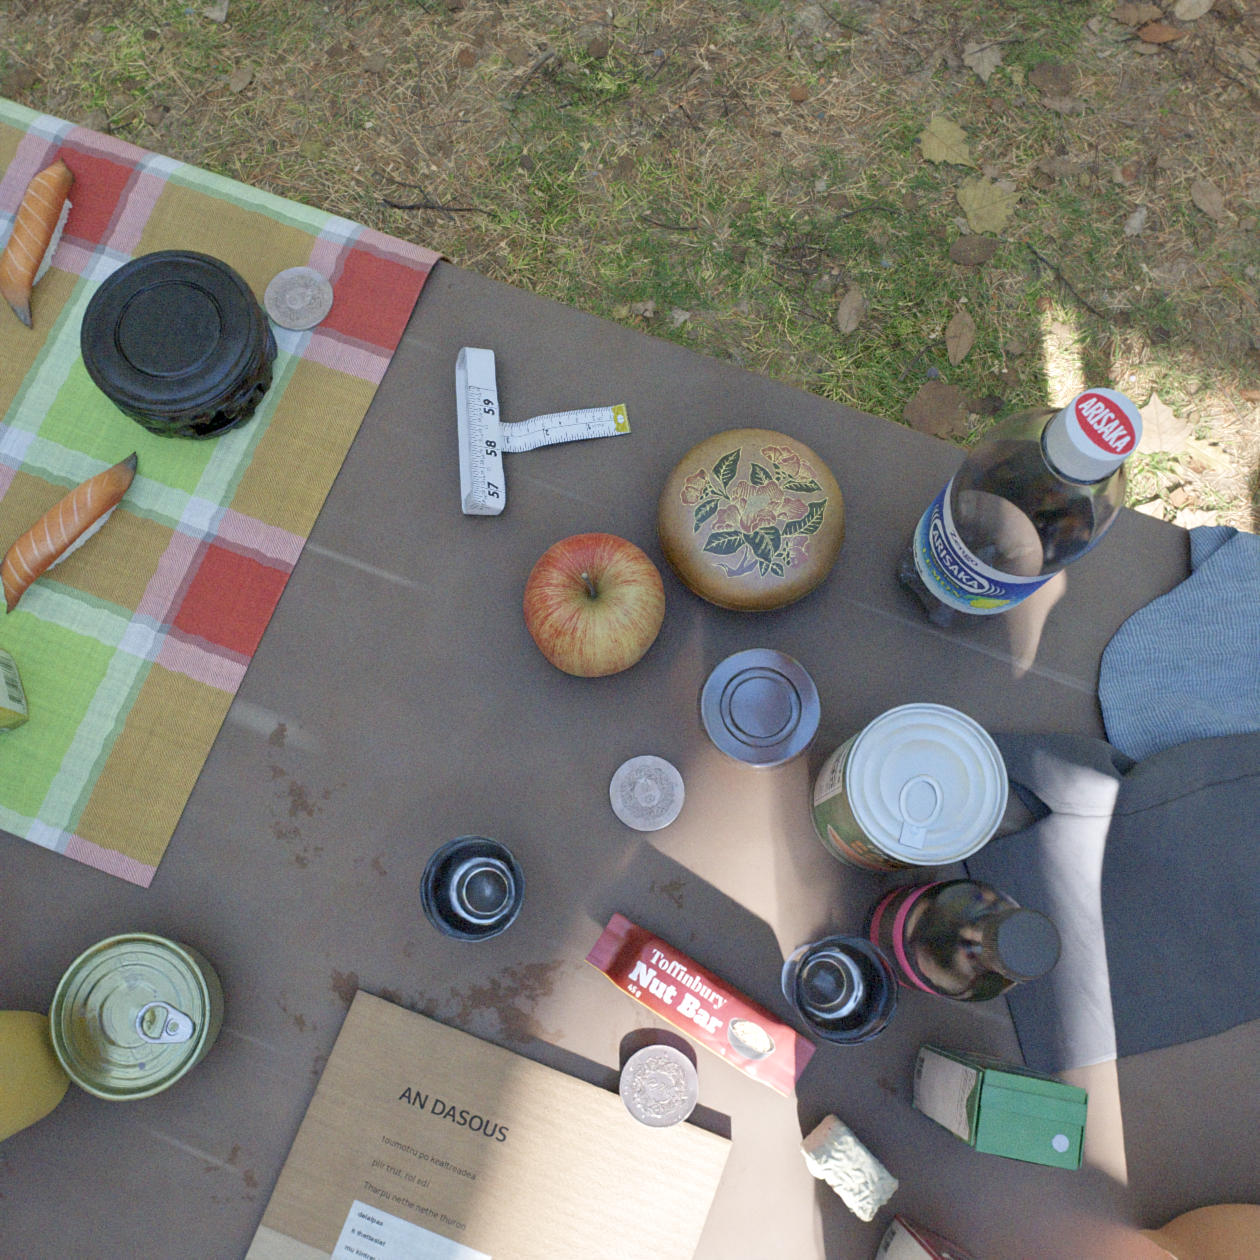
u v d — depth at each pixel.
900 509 0.706
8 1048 0.561
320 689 0.679
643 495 0.706
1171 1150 0.629
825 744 0.675
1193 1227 0.594
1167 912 0.649
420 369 0.723
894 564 0.698
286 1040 0.637
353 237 0.737
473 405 0.694
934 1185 0.624
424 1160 0.620
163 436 0.702
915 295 1.681
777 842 0.663
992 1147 0.517
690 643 0.687
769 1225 0.619
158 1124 0.627
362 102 1.740
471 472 0.686
